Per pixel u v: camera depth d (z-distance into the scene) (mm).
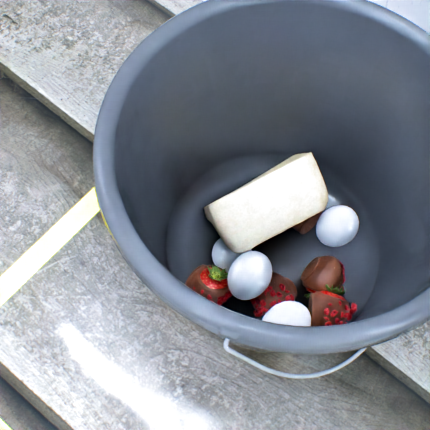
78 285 771
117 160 579
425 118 655
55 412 713
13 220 802
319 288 726
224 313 508
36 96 875
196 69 673
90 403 717
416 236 680
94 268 780
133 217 592
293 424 714
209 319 508
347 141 763
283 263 783
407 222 708
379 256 768
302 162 706
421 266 628
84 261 783
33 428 706
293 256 787
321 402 724
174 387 726
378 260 768
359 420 717
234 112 754
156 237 718
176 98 680
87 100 874
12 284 769
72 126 857
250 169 829
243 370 736
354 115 731
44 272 776
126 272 779
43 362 734
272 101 751
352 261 786
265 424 713
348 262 785
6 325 750
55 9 934
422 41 621
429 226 655
